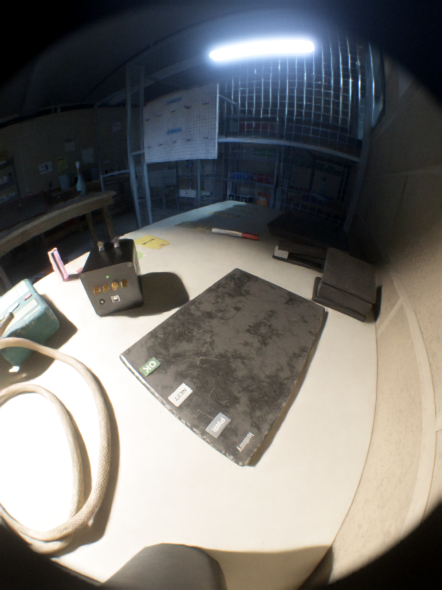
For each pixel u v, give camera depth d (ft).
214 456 0.428
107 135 8.620
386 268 0.884
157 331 0.737
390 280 0.788
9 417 0.367
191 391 0.548
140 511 0.275
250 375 0.598
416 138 0.350
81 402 0.512
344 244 1.551
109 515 0.241
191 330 0.747
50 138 5.612
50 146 5.954
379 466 0.267
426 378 0.288
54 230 8.487
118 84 4.920
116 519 0.236
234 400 0.531
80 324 0.796
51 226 3.637
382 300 0.839
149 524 0.246
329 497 0.278
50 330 0.686
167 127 3.261
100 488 0.286
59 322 0.795
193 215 2.161
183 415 0.491
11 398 0.431
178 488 0.347
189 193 10.676
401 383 0.403
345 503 0.243
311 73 3.464
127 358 0.632
